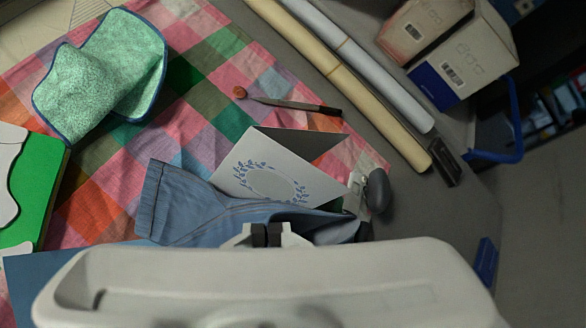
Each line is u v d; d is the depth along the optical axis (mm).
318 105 470
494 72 623
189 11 434
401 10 742
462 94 705
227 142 377
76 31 327
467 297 102
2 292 189
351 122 509
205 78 399
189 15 431
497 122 3334
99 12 355
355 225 254
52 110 264
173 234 289
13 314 187
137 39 361
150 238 276
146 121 334
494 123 3255
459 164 644
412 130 595
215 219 305
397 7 867
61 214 249
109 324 76
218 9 468
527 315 1166
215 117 383
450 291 107
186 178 320
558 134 1752
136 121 316
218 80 409
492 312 92
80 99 277
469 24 591
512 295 1331
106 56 329
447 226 532
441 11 603
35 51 290
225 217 307
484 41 591
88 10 348
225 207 311
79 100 277
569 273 1109
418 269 125
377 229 441
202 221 314
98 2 360
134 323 78
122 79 310
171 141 340
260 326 89
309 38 491
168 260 131
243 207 306
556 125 4093
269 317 84
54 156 250
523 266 1397
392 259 134
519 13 1329
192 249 143
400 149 519
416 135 595
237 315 84
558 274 1164
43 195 231
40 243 219
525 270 1367
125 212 283
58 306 81
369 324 94
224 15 467
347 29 670
